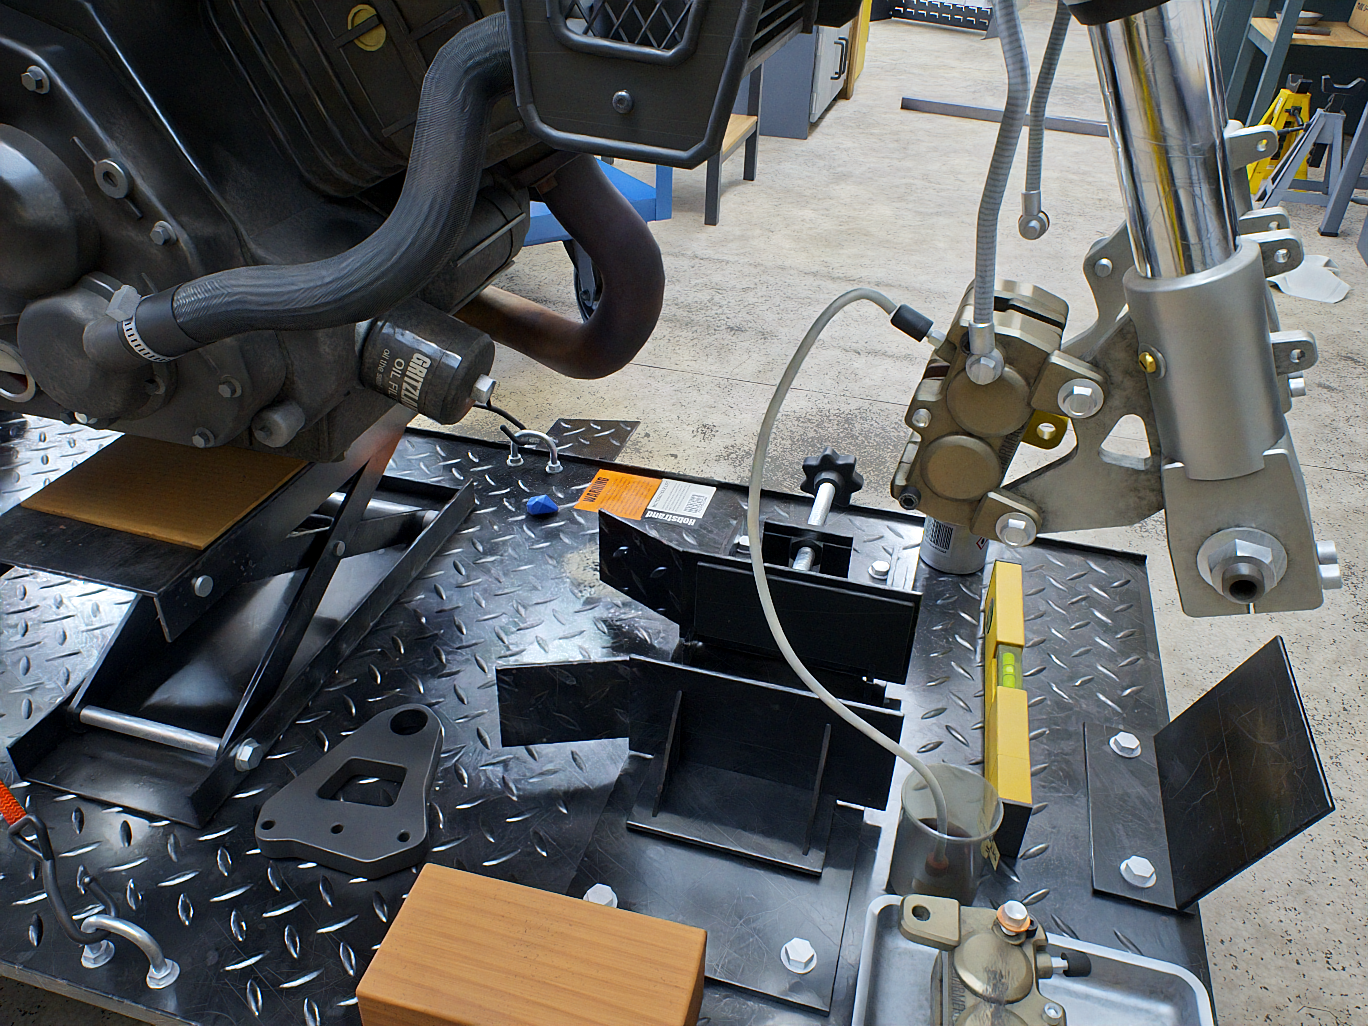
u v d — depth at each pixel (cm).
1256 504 50.5
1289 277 237.2
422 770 77.8
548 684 76.6
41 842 63.5
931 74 437.6
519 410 178.0
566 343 76.4
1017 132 46.8
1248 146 61.2
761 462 59.2
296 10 58.7
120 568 68.0
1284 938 96.0
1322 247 260.7
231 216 59.0
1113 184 304.3
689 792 77.5
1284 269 47.3
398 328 65.1
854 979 66.8
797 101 334.2
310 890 71.3
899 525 110.8
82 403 60.0
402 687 88.1
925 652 93.7
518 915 61.9
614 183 195.1
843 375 192.8
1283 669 74.4
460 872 64.3
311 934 68.5
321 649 86.5
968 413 56.0
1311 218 280.6
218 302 51.1
